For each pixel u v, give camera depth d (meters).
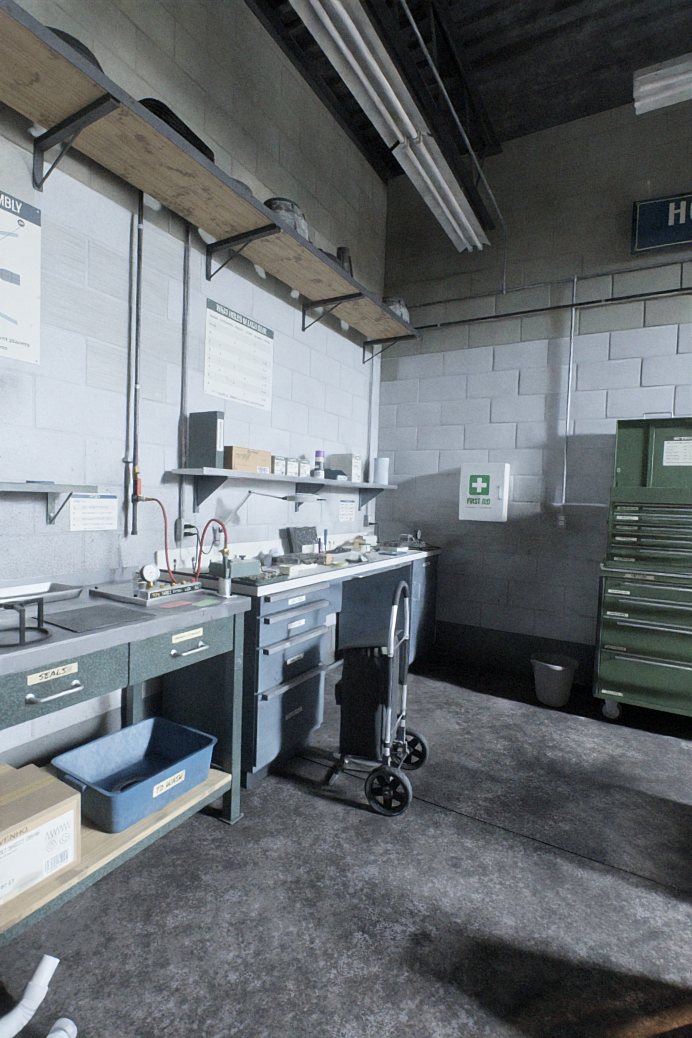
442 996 1.281
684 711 2.749
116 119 1.696
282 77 2.994
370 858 1.778
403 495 4.263
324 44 1.998
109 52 2.033
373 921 1.509
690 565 2.804
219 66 2.559
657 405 3.313
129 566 2.242
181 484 2.499
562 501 3.598
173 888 1.607
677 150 3.217
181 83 2.356
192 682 2.313
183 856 1.753
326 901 1.579
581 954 1.415
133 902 1.544
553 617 3.676
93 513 2.090
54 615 1.538
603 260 3.453
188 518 2.551
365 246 4.001
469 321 3.891
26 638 1.309
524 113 3.521
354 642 2.182
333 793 2.167
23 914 1.263
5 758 1.839
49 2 1.816
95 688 1.400
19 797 1.395
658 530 2.879
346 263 3.149
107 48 2.027
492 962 1.383
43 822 1.343
